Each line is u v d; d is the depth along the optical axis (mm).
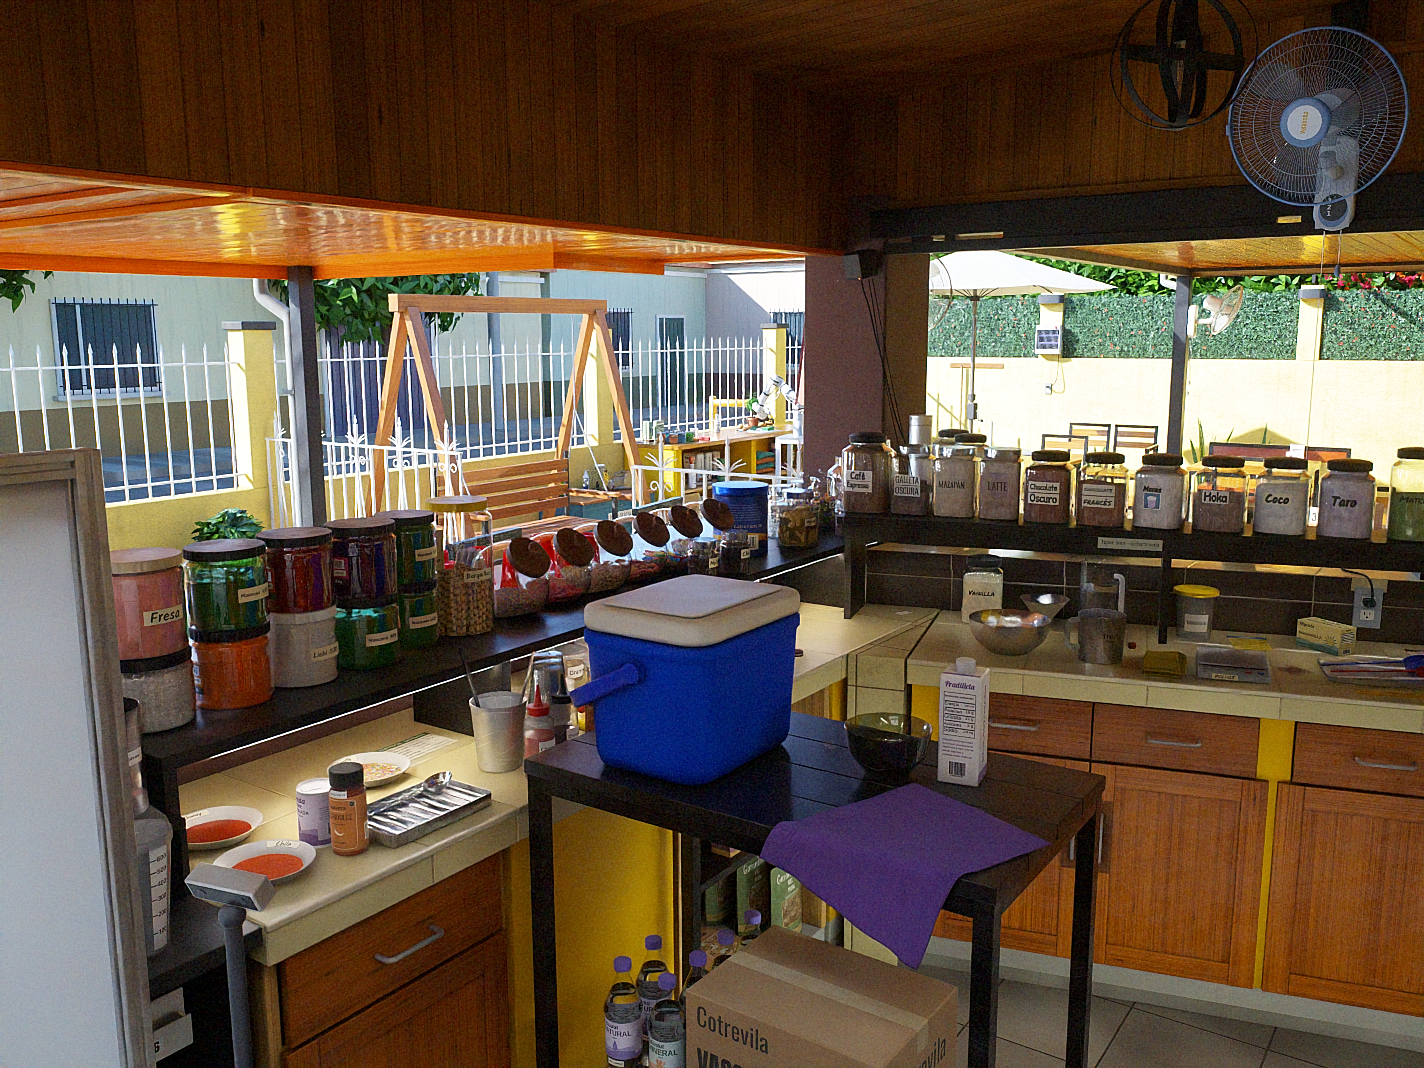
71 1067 1386
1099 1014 3110
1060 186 4084
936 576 3762
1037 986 3244
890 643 3357
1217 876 3021
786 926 3260
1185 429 11964
